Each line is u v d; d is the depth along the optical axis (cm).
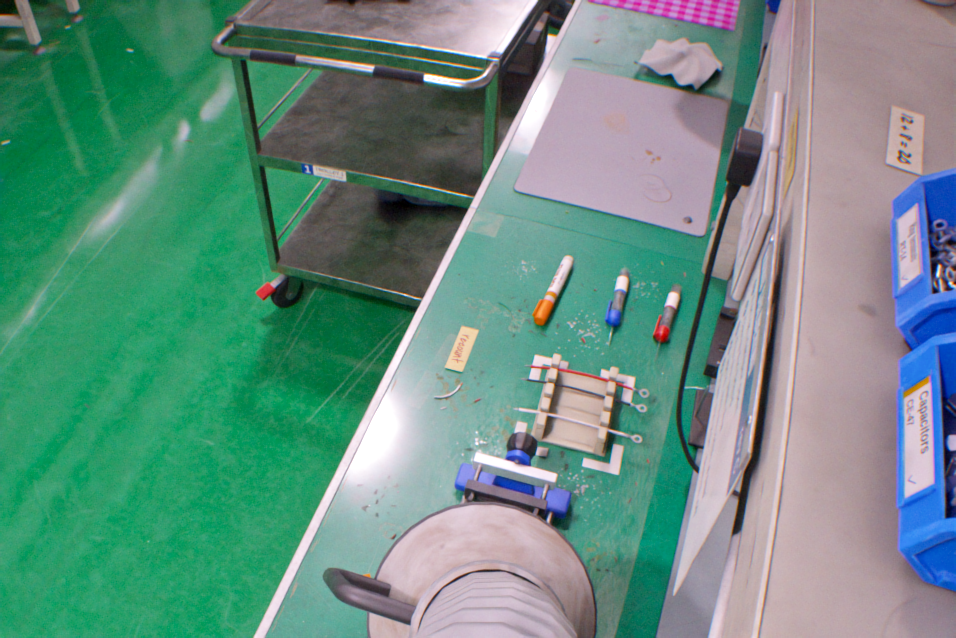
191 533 189.1
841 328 36.6
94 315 229.5
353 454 97.8
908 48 50.6
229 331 221.1
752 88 134.7
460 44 146.6
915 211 36.1
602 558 88.3
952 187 36.1
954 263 35.6
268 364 213.7
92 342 223.9
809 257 39.2
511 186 121.9
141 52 312.4
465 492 85.8
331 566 90.5
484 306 108.7
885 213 40.9
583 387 99.8
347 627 86.6
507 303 108.8
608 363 102.2
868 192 41.9
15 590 185.0
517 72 192.5
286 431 201.9
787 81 58.8
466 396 101.0
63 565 187.5
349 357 212.7
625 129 128.2
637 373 101.1
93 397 213.2
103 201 258.2
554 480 85.4
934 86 47.8
